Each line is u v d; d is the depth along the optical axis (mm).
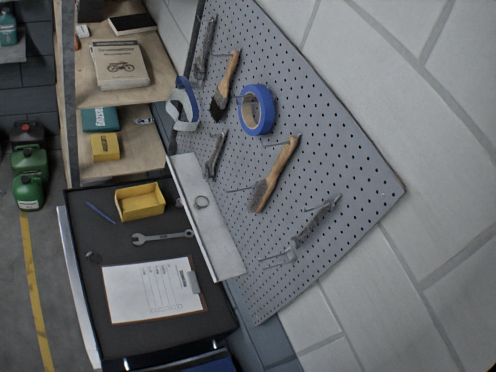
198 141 1238
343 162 602
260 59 849
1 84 2391
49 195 2394
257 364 928
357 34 590
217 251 993
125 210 1371
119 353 930
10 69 2343
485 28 357
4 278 1857
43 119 2687
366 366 505
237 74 957
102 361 908
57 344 1604
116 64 1358
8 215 2208
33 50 2314
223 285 1167
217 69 1066
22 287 1840
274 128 810
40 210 2289
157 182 1500
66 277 1954
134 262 1205
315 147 677
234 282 1084
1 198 2296
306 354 699
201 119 1201
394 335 461
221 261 968
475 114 377
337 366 586
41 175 2399
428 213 444
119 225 1319
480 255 341
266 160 847
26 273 1919
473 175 374
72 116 1245
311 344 687
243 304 1026
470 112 385
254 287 908
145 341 976
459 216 388
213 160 1081
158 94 1334
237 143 980
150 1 1732
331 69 660
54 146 2732
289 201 761
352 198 577
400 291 472
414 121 481
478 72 372
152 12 1715
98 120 1687
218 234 1039
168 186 1491
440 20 429
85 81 1333
